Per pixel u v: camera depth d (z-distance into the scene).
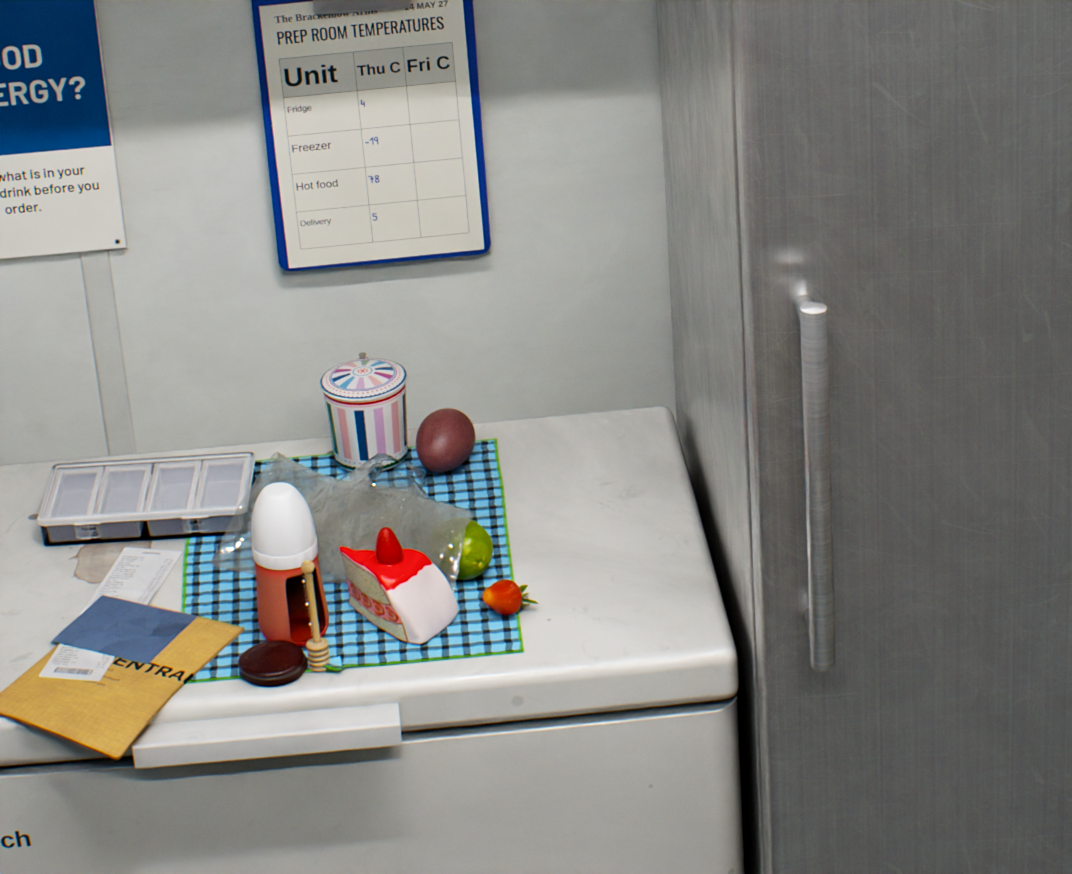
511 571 2.699
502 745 2.567
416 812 2.584
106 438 3.108
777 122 2.277
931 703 2.510
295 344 3.094
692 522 2.775
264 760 2.542
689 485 2.849
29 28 2.908
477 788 2.582
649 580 2.676
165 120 2.976
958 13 2.261
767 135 2.280
